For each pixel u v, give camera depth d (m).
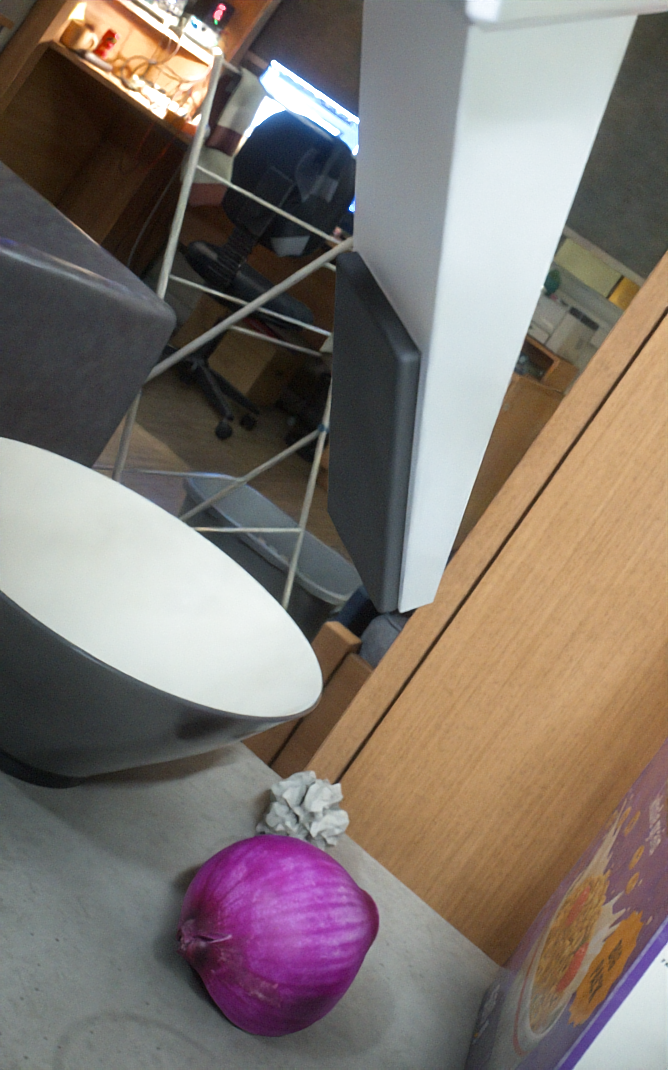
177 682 0.569
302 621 2.727
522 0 0.077
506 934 0.657
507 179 0.090
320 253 5.368
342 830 0.573
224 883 0.448
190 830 0.544
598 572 0.674
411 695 0.686
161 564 0.603
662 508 0.672
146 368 1.651
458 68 0.083
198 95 5.280
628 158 5.280
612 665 0.666
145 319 1.602
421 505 0.110
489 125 0.086
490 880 0.663
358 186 0.104
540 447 0.691
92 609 0.581
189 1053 0.415
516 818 0.665
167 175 5.346
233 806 0.587
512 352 0.103
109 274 1.658
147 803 0.541
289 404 5.464
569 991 0.438
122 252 5.391
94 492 0.597
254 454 4.424
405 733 0.684
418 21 0.087
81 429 1.607
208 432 4.291
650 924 0.405
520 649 0.677
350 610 1.853
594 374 0.691
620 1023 0.393
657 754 0.574
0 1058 0.359
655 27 5.341
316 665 0.562
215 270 4.206
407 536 0.113
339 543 4.105
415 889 0.670
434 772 0.677
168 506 3.360
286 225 2.517
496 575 0.685
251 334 1.999
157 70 5.340
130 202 5.240
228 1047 0.430
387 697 0.689
